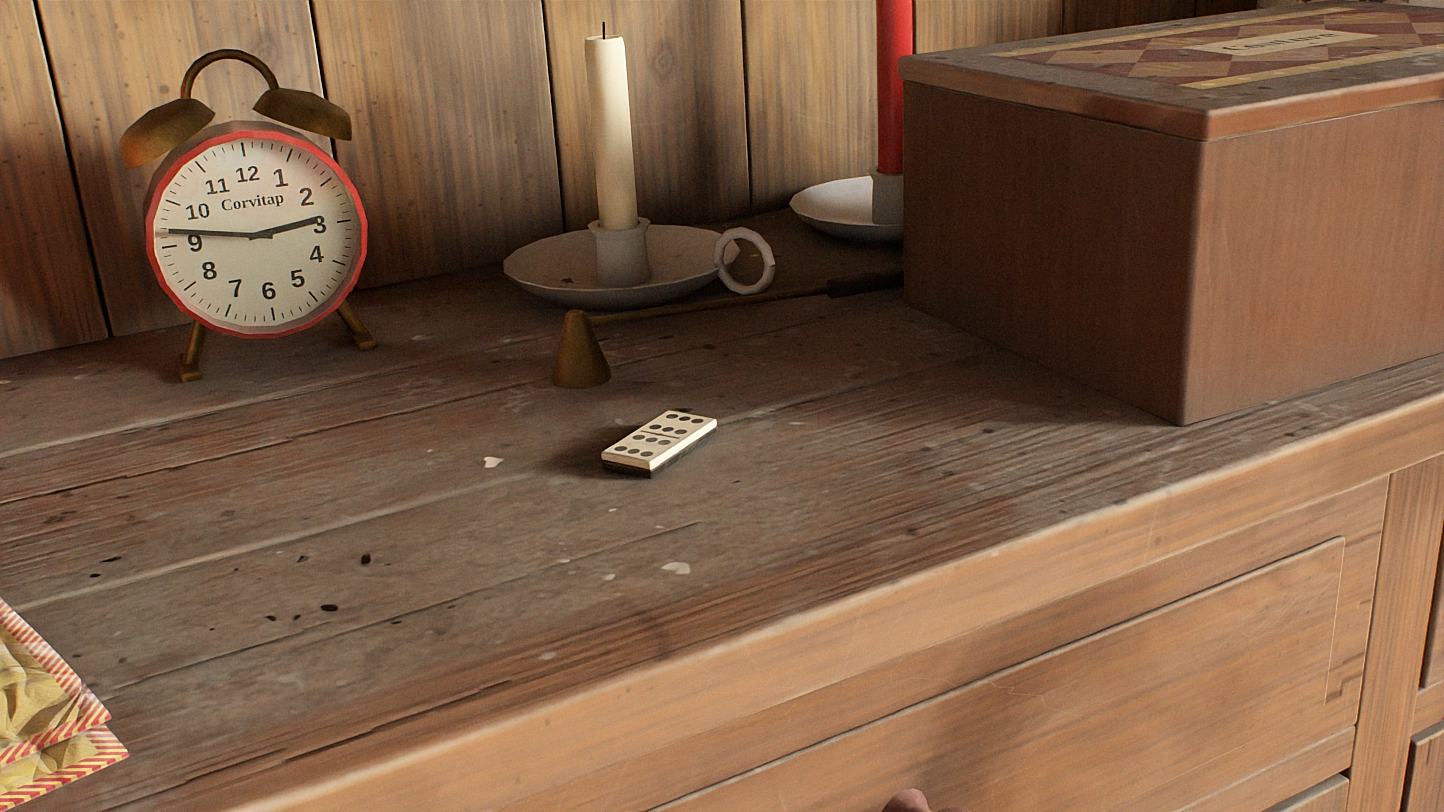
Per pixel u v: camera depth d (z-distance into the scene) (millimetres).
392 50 768
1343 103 534
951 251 674
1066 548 488
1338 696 646
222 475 564
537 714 398
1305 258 559
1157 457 532
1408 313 598
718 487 528
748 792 475
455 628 441
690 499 520
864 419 583
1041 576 486
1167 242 541
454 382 651
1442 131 572
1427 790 715
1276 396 577
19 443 608
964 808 533
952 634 472
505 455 568
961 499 508
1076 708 549
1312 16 727
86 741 391
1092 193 574
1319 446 543
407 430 598
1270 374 571
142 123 633
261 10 729
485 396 631
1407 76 550
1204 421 562
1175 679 575
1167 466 525
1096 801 573
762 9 874
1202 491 516
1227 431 552
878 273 736
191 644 441
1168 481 513
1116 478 517
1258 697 609
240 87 735
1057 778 556
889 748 503
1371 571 629
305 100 652
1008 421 573
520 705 399
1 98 682
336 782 373
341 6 748
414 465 563
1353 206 562
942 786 523
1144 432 555
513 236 836
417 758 382
